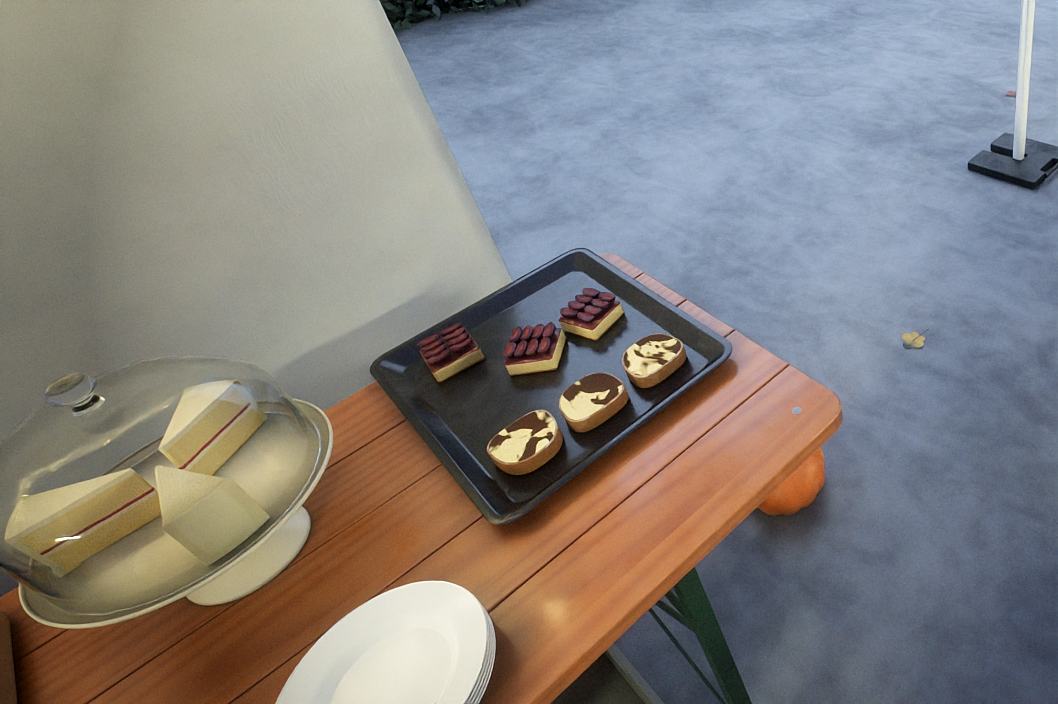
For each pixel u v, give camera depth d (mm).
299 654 737
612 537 815
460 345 1048
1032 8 2474
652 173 3066
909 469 1751
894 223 2606
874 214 2665
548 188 3039
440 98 3981
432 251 1291
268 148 1054
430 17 5282
